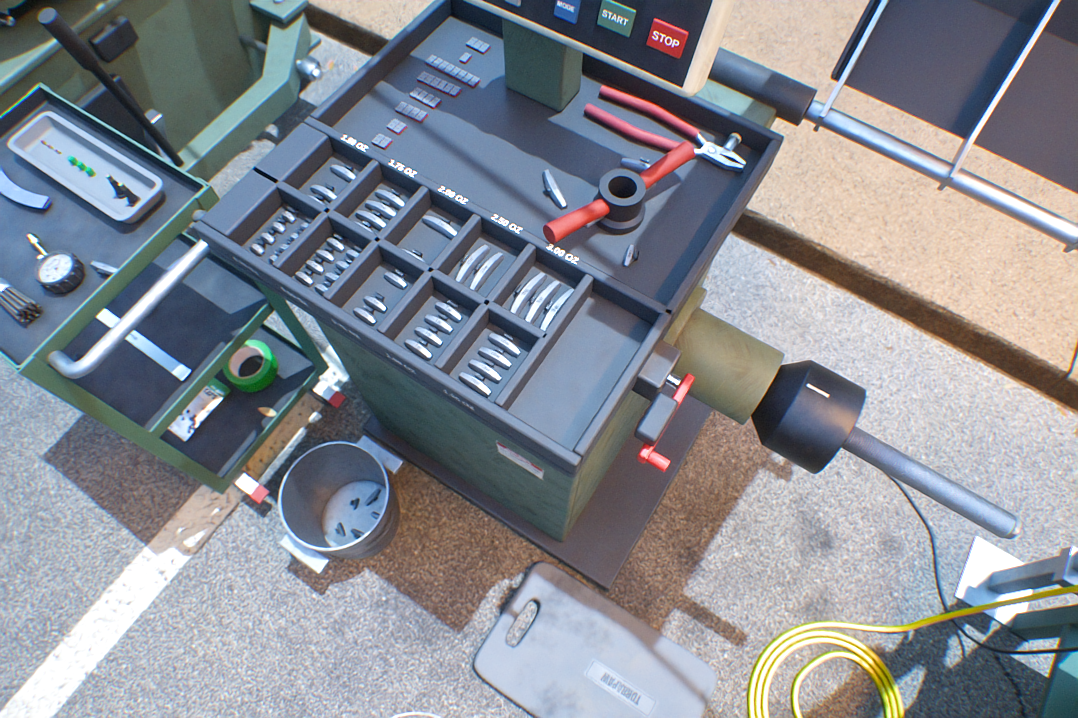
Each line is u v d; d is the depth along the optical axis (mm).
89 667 1386
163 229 940
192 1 1610
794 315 1777
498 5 813
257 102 1641
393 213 883
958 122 985
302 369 1555
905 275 1721
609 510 1515
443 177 920
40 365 864
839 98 1993
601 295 836
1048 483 1581
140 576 1471
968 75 961
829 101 993
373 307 826
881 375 1704
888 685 1377
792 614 1452
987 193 941
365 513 1529
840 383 863
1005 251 1758
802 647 1422
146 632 1420
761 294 1804
